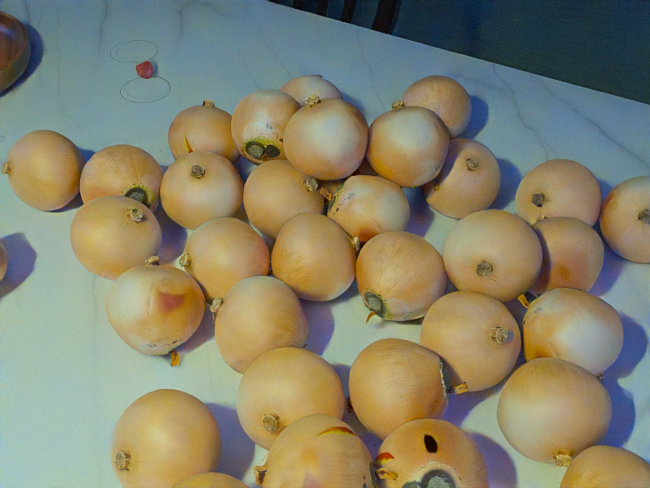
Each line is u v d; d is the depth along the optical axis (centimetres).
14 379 70.6
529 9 228.2
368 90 106.2
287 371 60.7
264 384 60.7
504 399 62.0
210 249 72.0
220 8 123.8
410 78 108.5
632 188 78.2
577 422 59.1
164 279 68.6
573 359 64.9
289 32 118.1
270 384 60.5
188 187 79.8
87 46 114.8
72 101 104.1
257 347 65.6
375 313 72.6
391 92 105.8
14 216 87.0
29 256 82.3
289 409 60.0
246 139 83.0
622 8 214.9
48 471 63.9
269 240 84.1
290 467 53.0
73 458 64.7
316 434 54.0
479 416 67.7
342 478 52.7
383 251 71.2
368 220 76.6
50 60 111.8
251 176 80.5
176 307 68.2
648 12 212.1
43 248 83.2
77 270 80.8
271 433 60.7
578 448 60.2
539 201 79.1
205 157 81.5
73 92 105.7
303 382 60.4
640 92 225.4
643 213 76.7
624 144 97.0
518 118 101.2
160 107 103.1
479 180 81.9
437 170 79.5
